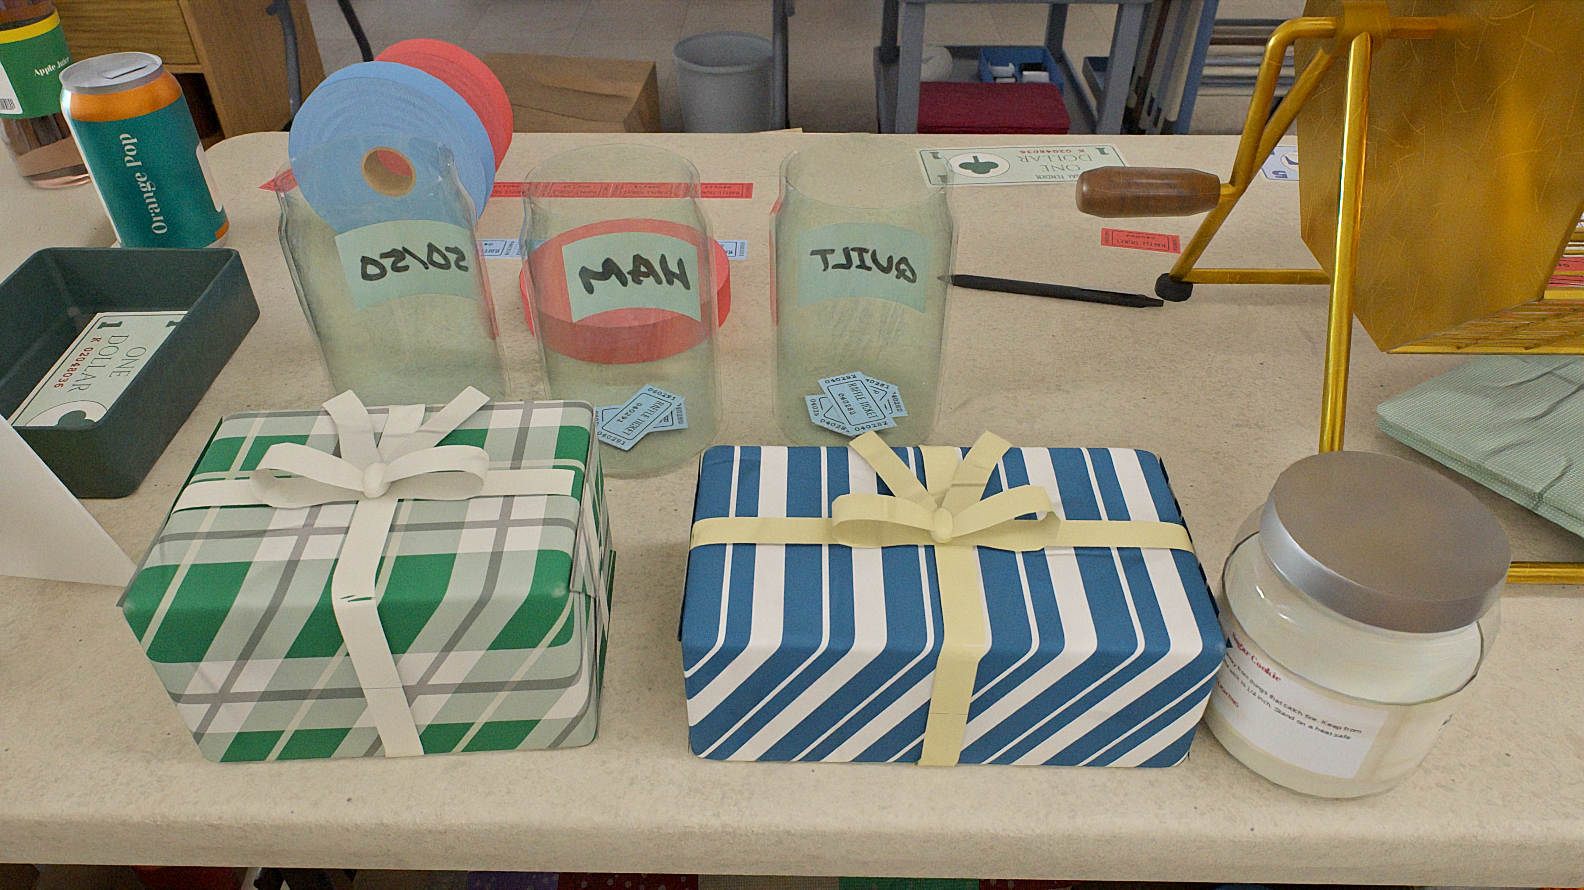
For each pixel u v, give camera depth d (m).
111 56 0.676
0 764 0.425
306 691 0.398
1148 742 0.409
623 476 0.554
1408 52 0.478
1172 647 0.379
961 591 0.397
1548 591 0.491
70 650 0.469
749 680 0.392
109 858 0.435
